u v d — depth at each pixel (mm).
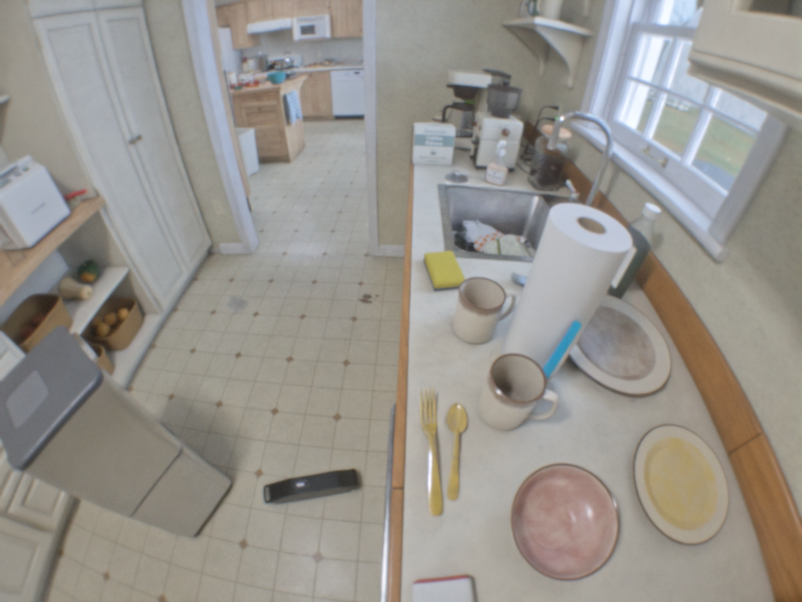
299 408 1445
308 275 2100
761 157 355
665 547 331
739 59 161
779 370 348
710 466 397
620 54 782
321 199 2850
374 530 1094
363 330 1792
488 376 443
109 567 816
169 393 1431
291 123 3196
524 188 1091
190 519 931
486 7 1154
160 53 1217
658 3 604
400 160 1771
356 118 4939
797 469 282
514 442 463
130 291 1511
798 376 311
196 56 1259
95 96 930
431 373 548
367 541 1063
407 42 1299
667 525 342
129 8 919
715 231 489
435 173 1134
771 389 360
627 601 288
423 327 619
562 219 382
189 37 1175
